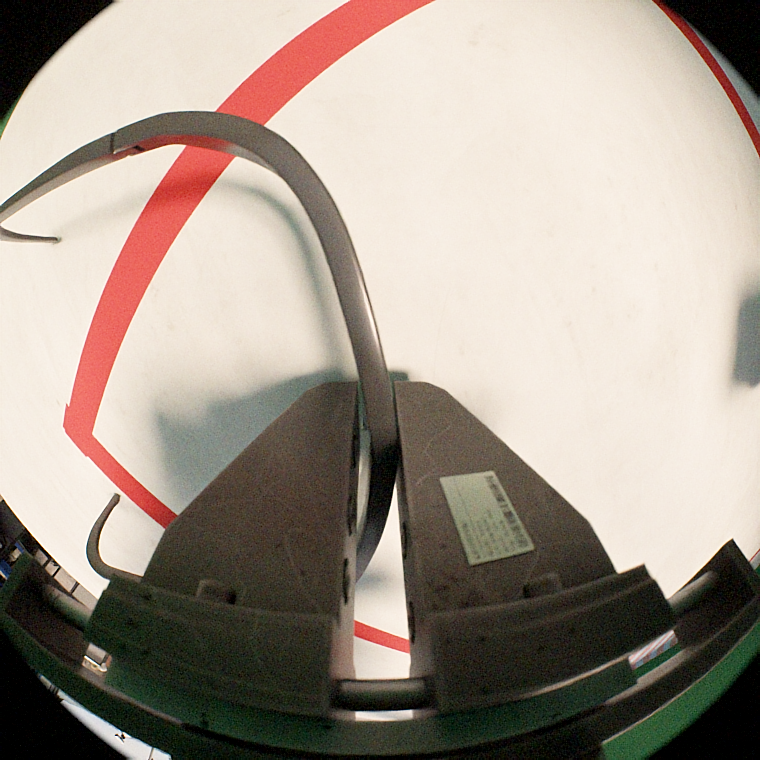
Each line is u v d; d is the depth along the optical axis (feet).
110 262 0.309
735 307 0.323
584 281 0.326
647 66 0.198
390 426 0.226
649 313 0.336
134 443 0.405
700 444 0.417
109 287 0.319
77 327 0.337
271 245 0.315
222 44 0.212
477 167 0.286
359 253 0.320
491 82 0.246
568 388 0.372
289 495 0.179
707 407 0.389
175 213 0.294
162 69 0.214
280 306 0.338
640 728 0.708
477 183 0.293
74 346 0.347
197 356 0.357
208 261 0.318
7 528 6.189
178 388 0.371
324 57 0.234
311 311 0.340
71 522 0.510
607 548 0.497
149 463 0.417
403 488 0.206
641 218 0.293
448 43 0.227
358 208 0.303
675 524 0.497
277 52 0.227
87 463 0.428
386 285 0.332
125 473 0.428
